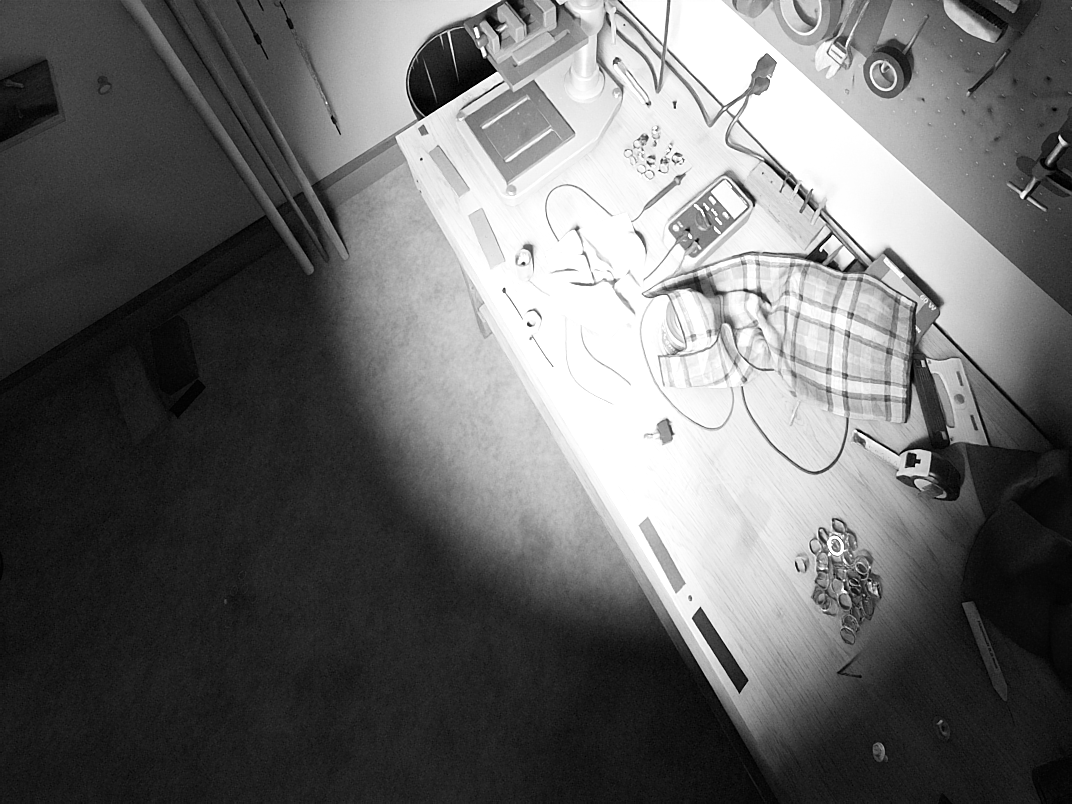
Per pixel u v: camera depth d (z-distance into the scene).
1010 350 0.933
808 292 1.001
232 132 1.727
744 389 0.962
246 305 1.983
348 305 1.986
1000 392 0.986
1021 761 0.731
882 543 0.849
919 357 0.979
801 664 0.777
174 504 1.673
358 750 1.405
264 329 1.940
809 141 1.117
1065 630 0.769
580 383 0.967
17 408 1.780
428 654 1.498
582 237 1.095
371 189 2.226
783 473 0.896
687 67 1.352
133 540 1.628
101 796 1.364
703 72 1.308
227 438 1.764
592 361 0.986
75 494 1.687
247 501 1.677
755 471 0.898
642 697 1.456
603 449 0.914
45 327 1.700
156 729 1.426
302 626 1.527
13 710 1.442
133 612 1.544
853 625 0.795
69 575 1.587
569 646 1.507
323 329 1.942
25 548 1.619
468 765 1.391
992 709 0.756
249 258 2.041
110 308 1.805
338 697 1.454
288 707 1.445
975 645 0.789
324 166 2.046
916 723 0.748
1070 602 0.799
